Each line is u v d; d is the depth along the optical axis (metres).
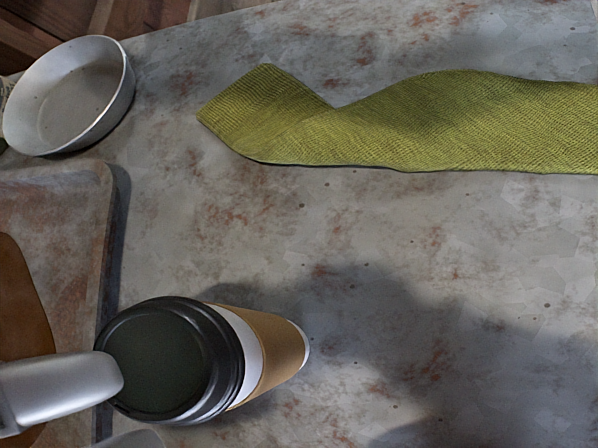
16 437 0.323
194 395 0.166
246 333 0.194
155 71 0.367
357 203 0.278
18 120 0.389
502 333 0.232
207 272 0.302
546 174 0.244
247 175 0.310
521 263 0.238
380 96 0.276
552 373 0.218
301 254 0.283
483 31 0.277
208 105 0.326
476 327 0.238
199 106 0.340
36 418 0.119
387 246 0.266
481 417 0.225
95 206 0.346
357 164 0.269
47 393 0.122
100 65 0.390
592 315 0.219
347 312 0.264
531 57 0.262
